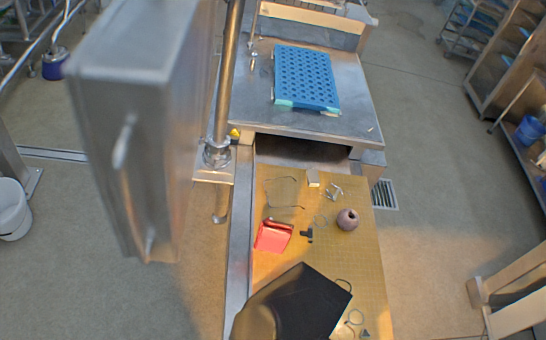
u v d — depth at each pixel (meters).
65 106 2.519
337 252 1.230
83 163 2.241
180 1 0.476
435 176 2.846
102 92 0.373
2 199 1.848
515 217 2.764
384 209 2.514
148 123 0.414
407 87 3.617
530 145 3.113
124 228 0.626
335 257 1.217
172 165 0.491
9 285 1.645
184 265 1.972
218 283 1.950
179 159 0.561
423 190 2.715
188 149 0.691
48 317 1.608
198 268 1.979
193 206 2.222
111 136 0.431
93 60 0.360
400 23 4.721
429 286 2.188
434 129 3.256
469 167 3.027
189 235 2.094
